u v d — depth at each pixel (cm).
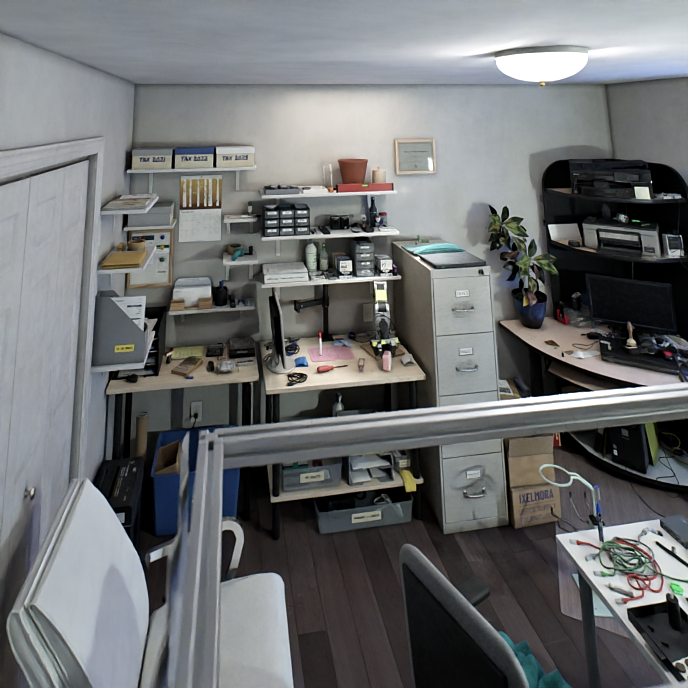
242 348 308.5
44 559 145.3
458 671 121.1
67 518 160.8
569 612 219.8
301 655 203.5
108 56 192.8
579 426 90.0
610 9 115.7
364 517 266.0
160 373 285.1
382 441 85.1
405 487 269.5
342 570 241.5
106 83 262.1
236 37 150.5
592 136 389.6
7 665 158.1
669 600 145.9
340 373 283.2
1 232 148.8
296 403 324.1
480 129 376.4
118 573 160.8
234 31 140.1
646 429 301.6
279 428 85.2
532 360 325.1
